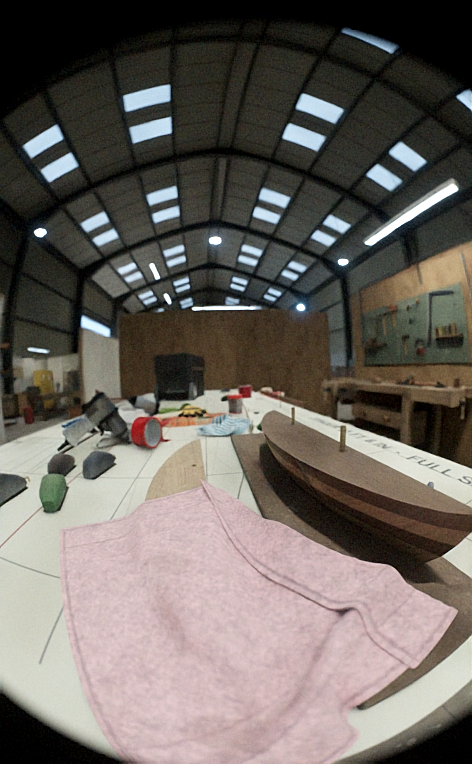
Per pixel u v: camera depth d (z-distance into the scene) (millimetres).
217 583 170
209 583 170
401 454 508
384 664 67
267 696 66
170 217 10420
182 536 241
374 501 188
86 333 5114
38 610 95
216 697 65
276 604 155
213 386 4888
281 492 357
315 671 71
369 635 95
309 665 88
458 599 94
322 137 4755
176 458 521
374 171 5566
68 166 3785
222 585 168
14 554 152
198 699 61
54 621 93
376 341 3336
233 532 272
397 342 2877
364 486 196
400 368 2897
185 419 1105
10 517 219
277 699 63
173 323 4616
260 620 137
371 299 3322
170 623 127
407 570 155
